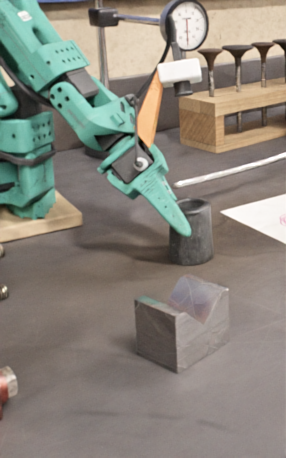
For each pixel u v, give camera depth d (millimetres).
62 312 556
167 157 975
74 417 432
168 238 696
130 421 427
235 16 1235
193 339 479
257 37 1280
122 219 747
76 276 617
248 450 401
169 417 430
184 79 632
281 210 767
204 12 860
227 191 833
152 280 607
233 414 432
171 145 1036
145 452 401
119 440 411
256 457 396
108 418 430
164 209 613
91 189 844
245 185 854
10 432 421
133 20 917
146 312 480
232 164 940
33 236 705
